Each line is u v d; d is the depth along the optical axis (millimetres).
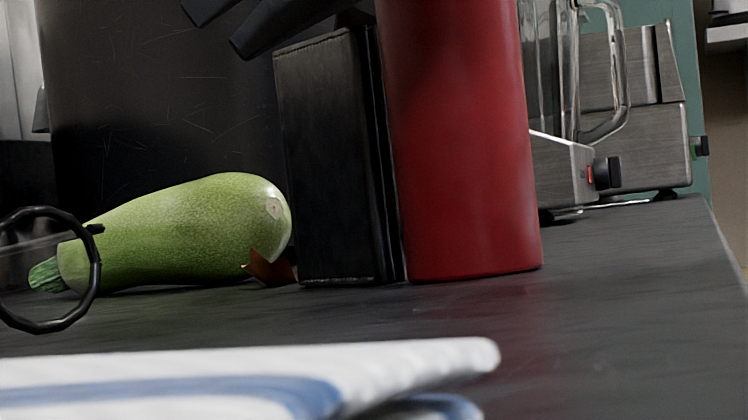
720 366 259
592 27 3477
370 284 702
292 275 824
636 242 835
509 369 292
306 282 750
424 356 182
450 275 651
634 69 2269
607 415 219
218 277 935
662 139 2269
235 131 1173
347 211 706
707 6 3783
